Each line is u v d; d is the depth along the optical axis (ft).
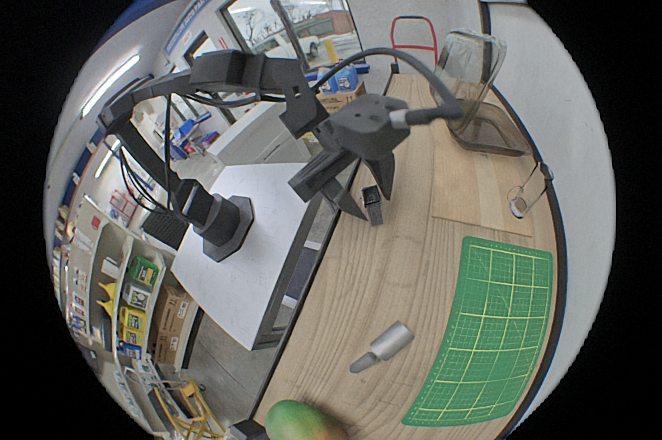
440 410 0.294
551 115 0.359
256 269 1.158
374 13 2.669
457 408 0.260
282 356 0.666
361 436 0.316
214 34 3.792
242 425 0.341
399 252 0.794
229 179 1.918
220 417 1.949
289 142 5.386
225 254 1.282
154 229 3.989
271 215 1.379
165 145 0.645
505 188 0.716
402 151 1.117
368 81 4.946
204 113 9.661
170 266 4.153
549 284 0.340
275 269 1.117
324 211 4.940
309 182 0.702
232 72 0.396
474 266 0.617
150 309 2.564
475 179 0.822
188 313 3.795
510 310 0.425
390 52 0.290
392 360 0.541
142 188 0.705
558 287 0.281
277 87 0.488
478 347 0.415
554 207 0.460
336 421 0.366
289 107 0.503
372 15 2.751
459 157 0.934
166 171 0.741
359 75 4.851
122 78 2.429
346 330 0.675
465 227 0.733
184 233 4.831
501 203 0.691
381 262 0.797
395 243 0.823
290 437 0.238
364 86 4.843
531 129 0.688
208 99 0.641
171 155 13.653
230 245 1.315
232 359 3.253
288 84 0.463
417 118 0.255
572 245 0.251
